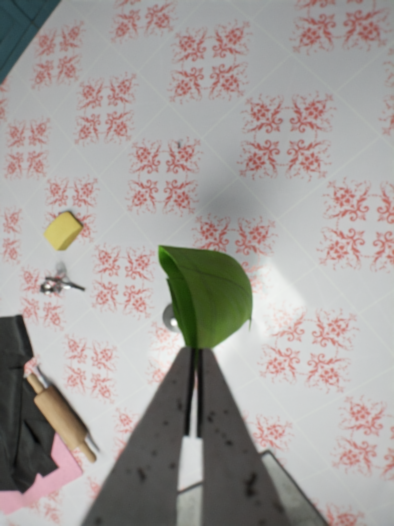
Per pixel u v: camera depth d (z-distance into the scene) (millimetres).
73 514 489
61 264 457
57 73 440
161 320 403
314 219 329
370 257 311
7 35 590
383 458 316
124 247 416
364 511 325
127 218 411
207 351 85
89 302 443
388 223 303
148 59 386
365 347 318
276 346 352
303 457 347
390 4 286
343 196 317
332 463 336
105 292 432
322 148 321
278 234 344
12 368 507
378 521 320
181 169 380
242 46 343
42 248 469
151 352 411
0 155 492
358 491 327
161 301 401
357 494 327
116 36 401
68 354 464
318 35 313
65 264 455
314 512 336
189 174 377
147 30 384
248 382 366
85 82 423
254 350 361
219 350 377
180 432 50
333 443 334
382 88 295
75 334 457
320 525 334
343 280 322
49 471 495
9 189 489
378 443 317
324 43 311
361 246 313
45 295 473
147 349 413
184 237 384
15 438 502
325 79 314
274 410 357
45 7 595
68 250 451
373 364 315
